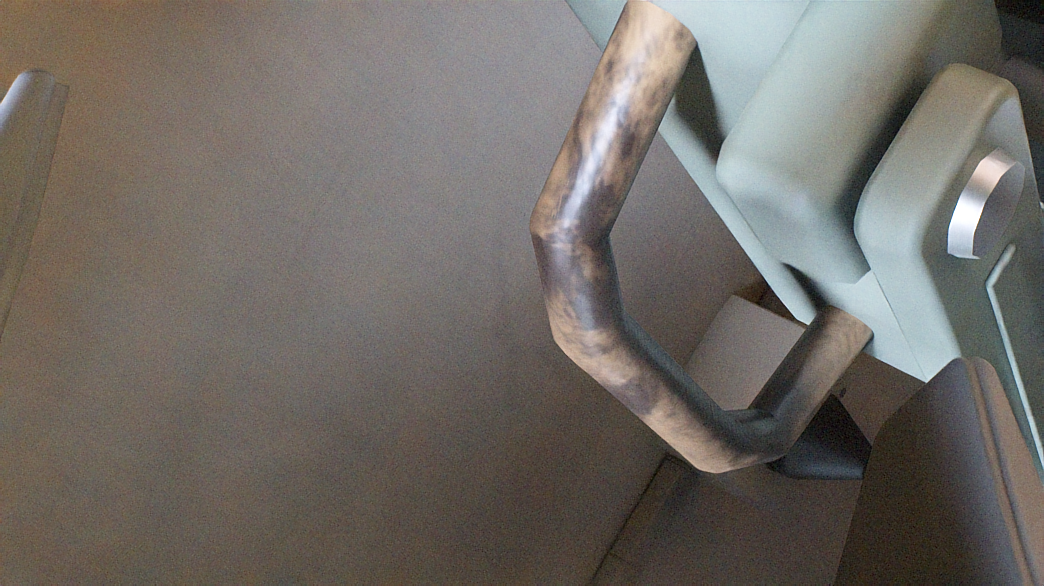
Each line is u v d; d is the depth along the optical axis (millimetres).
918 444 126
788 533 832
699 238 637
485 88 498
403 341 518
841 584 131
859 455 655
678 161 602
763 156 211
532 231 270
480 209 521
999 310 239
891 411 873
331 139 455
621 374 299
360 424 519
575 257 269
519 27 498
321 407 500
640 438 667
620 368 297
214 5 403
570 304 279
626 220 591
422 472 556
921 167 204
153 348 435
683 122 316
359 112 459
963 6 214
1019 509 115
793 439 381
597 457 646
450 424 558
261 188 442
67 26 373
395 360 519
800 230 214
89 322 414
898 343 389
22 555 429
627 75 263
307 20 429
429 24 467
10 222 92
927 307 221
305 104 441
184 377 449
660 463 690
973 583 116
